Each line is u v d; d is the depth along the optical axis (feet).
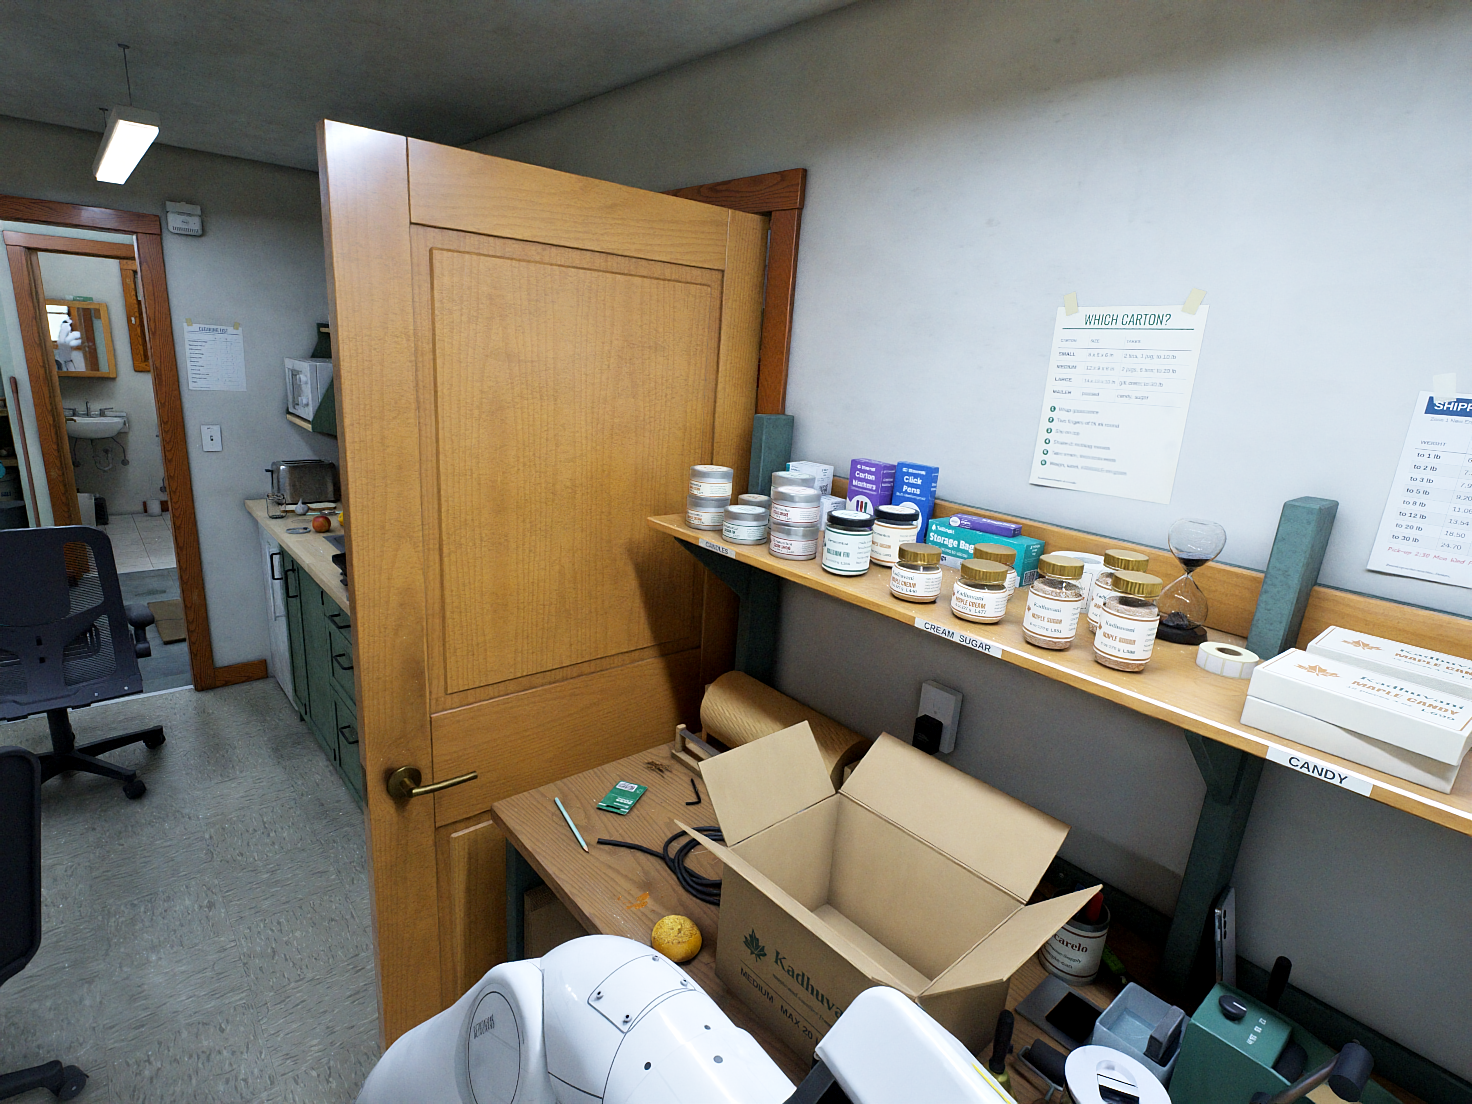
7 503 19.039
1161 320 3.588
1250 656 2.964
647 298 4.907
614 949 1.494
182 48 6.332
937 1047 1.024
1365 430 3.078
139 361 21.049
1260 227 3.257
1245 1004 2.961
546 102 7.106
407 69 6.459
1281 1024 2.880
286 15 5.481
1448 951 3.084
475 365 4.296
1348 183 3.022
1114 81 3.616
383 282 3.878
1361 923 3.294
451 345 4.183
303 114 8.129
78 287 19.921
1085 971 3.582
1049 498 4.113
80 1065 5.967
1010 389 4.204
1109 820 4.084
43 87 7.797
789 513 4.071
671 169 6.164
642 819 4.635
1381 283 2.985
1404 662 2.649
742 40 5.352
